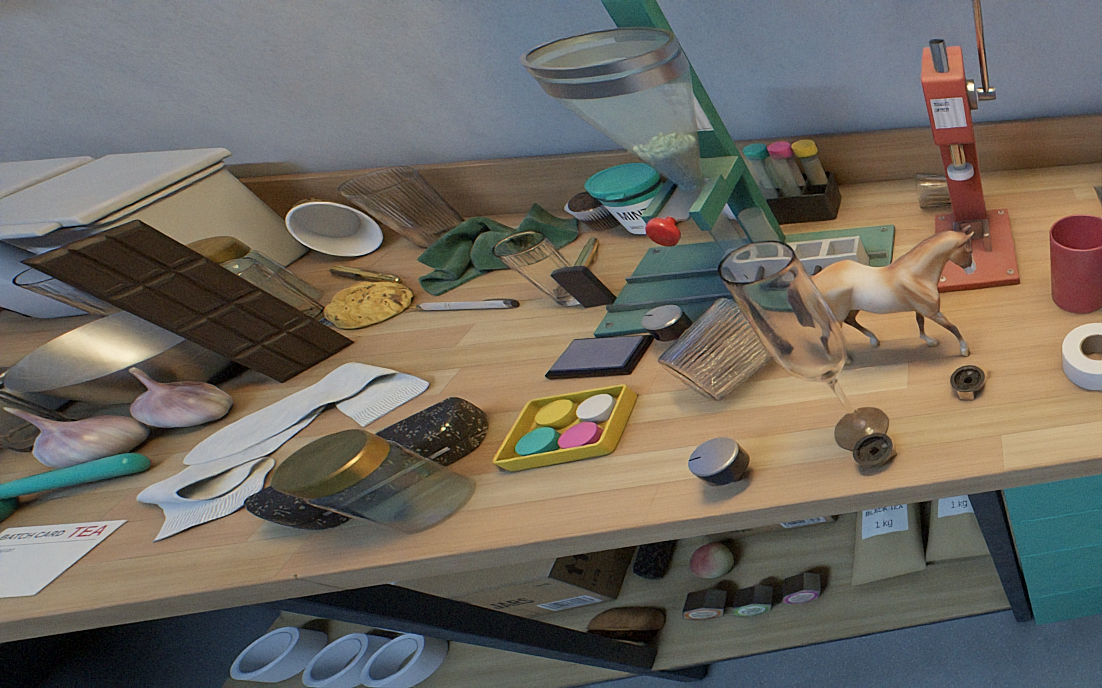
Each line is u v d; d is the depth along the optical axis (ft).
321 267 2.256
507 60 2.115
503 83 2.175
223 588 1.325
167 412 1.587
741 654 3.304
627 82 1.357
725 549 3.597
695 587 3.576
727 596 3.534
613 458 1.578
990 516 2.174
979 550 3.610
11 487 1.428
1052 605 3.294
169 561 1.369
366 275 2.154
